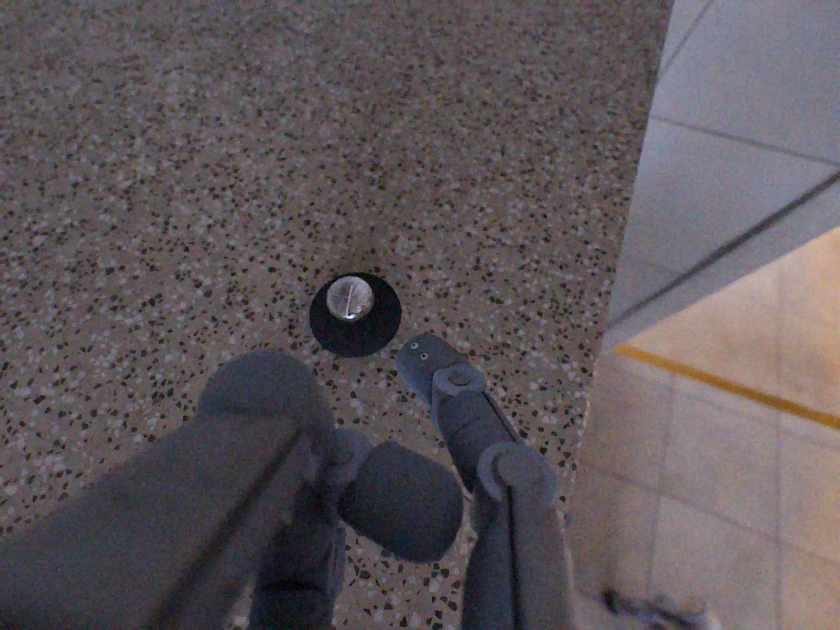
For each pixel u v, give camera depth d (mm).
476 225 191
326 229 188
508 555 63
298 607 78
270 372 59
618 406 1047
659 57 242
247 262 180
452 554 135
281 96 224
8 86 223
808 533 935
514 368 162
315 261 181
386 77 232
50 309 170
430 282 178
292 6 257
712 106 400
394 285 177
